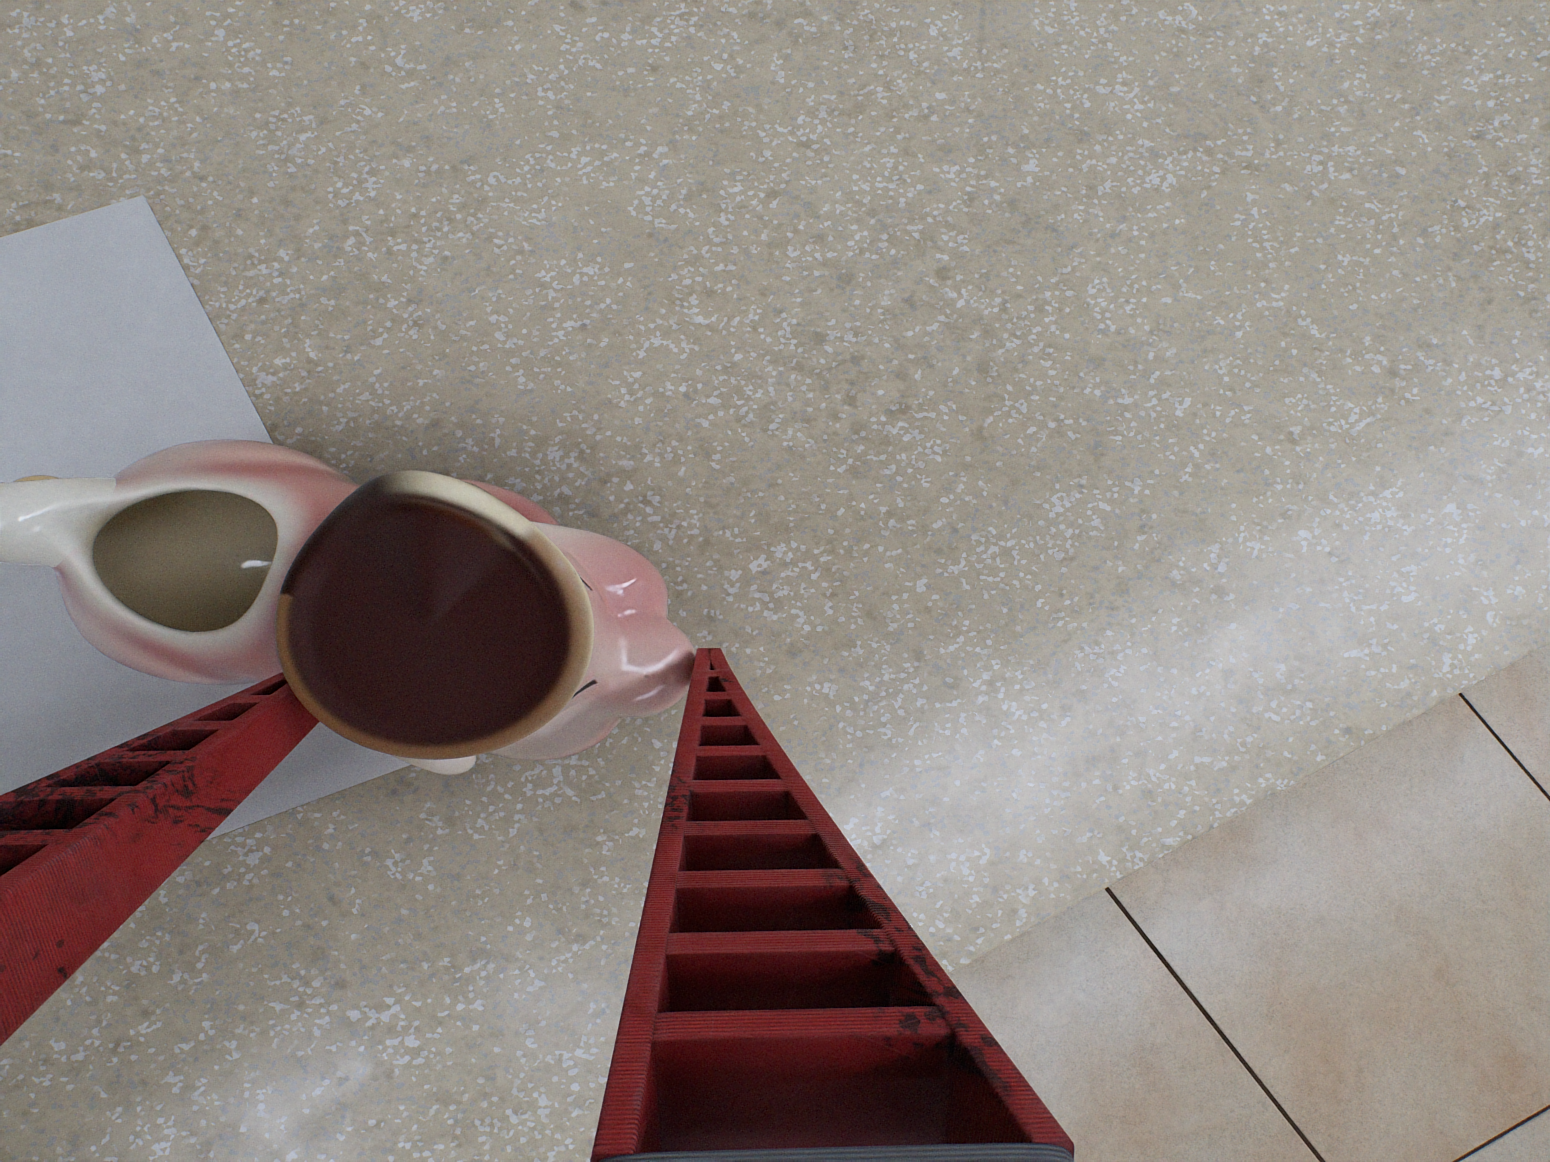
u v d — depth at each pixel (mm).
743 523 258
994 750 252
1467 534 264
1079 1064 1098
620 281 265
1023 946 1114
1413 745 1160
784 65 276
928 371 265
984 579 258
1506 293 274
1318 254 274
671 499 258
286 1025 237
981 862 248
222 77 269
